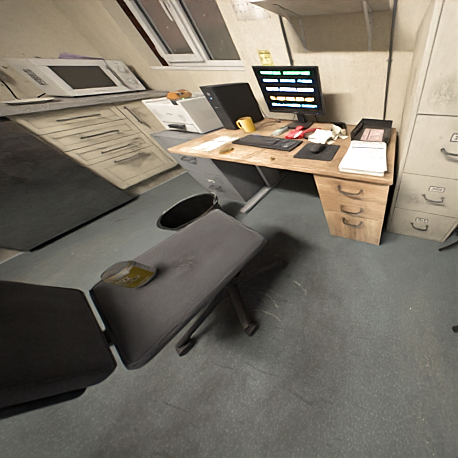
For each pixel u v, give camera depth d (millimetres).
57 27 1268
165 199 1475
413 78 689
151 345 426
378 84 1090
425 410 575
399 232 1167
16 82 1158
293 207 1395
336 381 627
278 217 1303
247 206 1355
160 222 969
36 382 290
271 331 745
